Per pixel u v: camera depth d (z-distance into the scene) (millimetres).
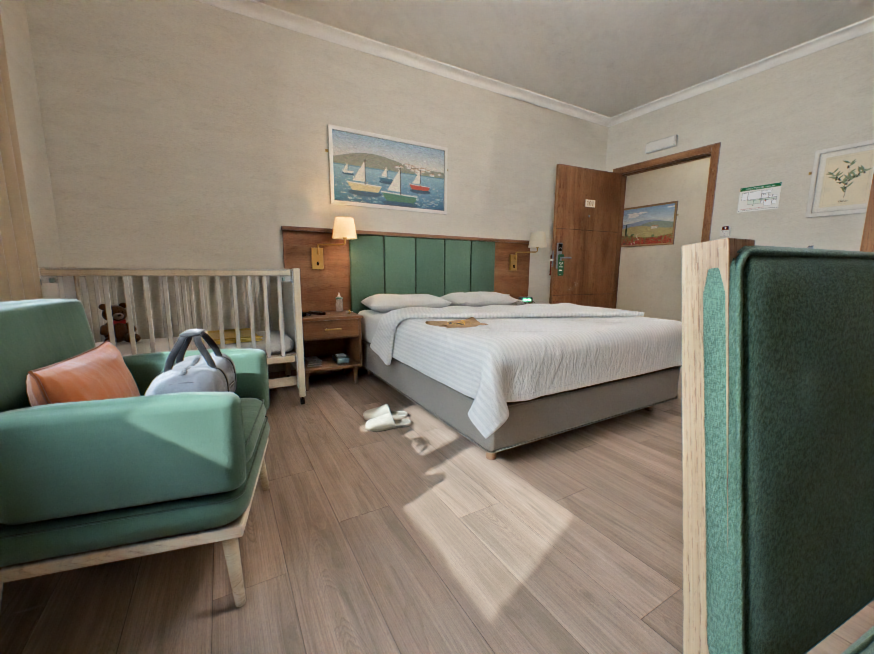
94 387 970
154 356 1316
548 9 2609
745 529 282
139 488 864
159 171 2467
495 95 3677
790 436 288
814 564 307
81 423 811
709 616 299
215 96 2562
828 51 2900
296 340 2415
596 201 4307
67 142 2234
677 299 5505
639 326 2090
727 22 2731
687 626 317
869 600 373
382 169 3205
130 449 846
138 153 2402
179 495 895
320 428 2122
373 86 3080
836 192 2912
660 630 942
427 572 1118
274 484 1568
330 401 2557
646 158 4169
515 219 4014
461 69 3383
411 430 2105
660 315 5736
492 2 2544
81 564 867
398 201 3317
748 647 286
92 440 821
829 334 304
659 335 2111
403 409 2420
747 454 280
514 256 4007
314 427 2135
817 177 2996
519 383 1608
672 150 3929
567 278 4288
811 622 310
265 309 2303
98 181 2326
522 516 1376
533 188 4080
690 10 2609
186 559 1161
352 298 3173
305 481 1592
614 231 4496
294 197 2897
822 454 302
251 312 2266
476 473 1664
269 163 2780
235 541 989
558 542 1245
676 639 919
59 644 897
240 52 2598
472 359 1630
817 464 300
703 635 305
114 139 2336
